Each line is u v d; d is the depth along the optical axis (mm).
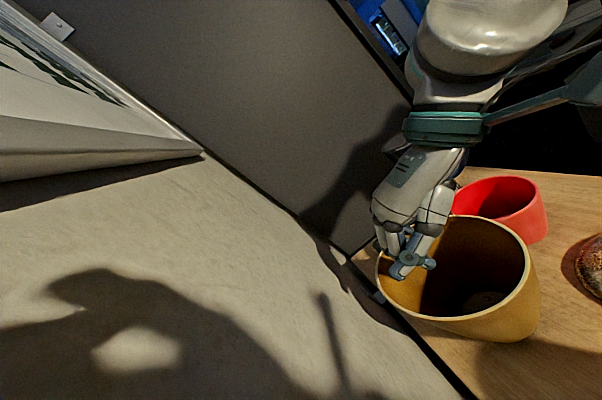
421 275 331
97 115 205
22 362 54
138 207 146
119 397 61
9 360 53
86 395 57
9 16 298
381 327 304
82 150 116
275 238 318
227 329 109
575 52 123
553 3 139
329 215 645
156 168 229
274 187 590
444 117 176
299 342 142
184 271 124
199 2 449
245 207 353
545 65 134
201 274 132
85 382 59
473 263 317
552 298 281
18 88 145
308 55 512
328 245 675
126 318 80
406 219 204
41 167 100
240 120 527
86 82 281
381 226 234
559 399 224
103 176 149
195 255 144
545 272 304
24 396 50
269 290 173
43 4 409
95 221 110
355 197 643
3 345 55
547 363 245
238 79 501
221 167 532
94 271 87
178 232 154
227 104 512
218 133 527
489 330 210
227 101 510
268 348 118
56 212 99
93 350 66
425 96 182
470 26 146
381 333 280
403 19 511
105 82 360
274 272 210
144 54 458
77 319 70
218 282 137
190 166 334
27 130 97
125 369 67
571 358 237
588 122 693
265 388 96
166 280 109
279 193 598
